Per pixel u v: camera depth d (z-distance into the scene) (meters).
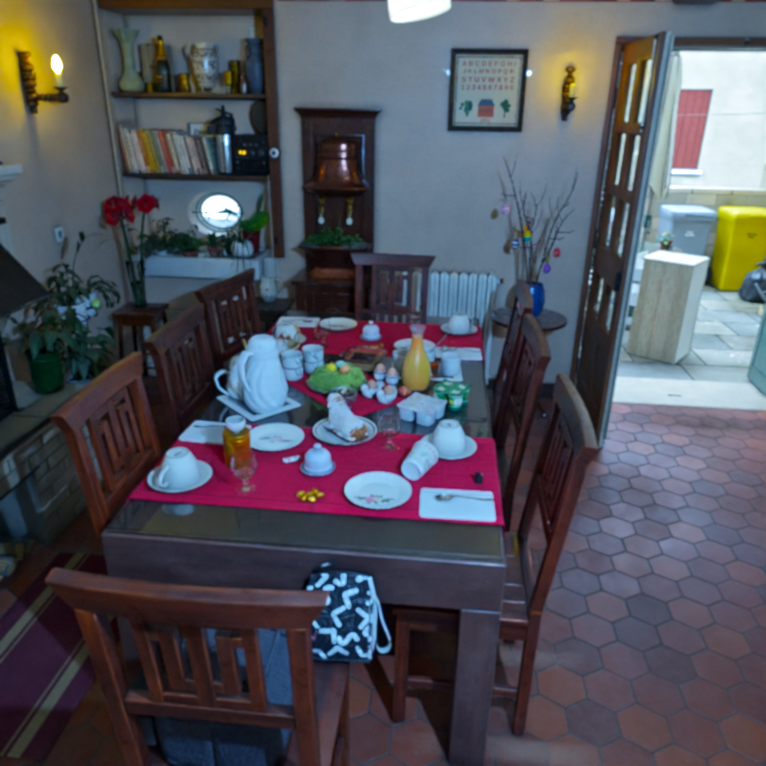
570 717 2.138
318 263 4.063
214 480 2.014
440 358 3.022
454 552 1.718
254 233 4.414
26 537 2.926
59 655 2.337
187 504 1.905
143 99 4.337
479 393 2.684
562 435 1.899
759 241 6.999
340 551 1.714
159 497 1.920
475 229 4.133
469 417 2.473
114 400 2.021
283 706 1.288
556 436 1.971
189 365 2.598
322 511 1.867
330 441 2.223
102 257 4.107
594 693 2.228
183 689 1.265
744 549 2.978
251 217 4.428
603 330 3.783
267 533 1.781
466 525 1.830
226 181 4.491
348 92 3.898
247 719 1.287
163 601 1.111
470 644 1.785
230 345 3.175
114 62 4.066
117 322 4.090
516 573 2.080
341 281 4.027
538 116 3.844
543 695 2.217
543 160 3.935
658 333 5.169
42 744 2.012
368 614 1.705
